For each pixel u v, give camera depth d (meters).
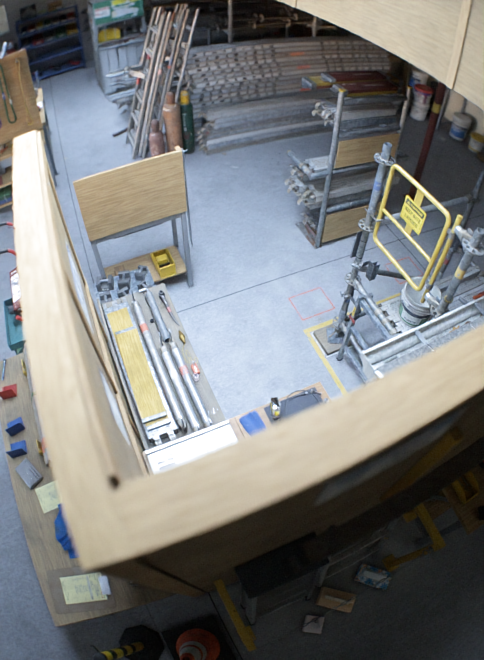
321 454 0.809
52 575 1.731
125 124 5.761
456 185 5.067
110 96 5.371
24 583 2.390
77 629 2.240
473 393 0.882
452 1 1.111
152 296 3.017
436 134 5.882
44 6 6.191
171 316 2.952
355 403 0.872
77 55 7.482
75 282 1.701
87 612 1.641
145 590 1.736
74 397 0.868
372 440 0.824
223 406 3.275
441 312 2.235
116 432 1.309
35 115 4.031
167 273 3.715
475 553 2.548
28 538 1.832
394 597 2.417
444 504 2.610
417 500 1.236
